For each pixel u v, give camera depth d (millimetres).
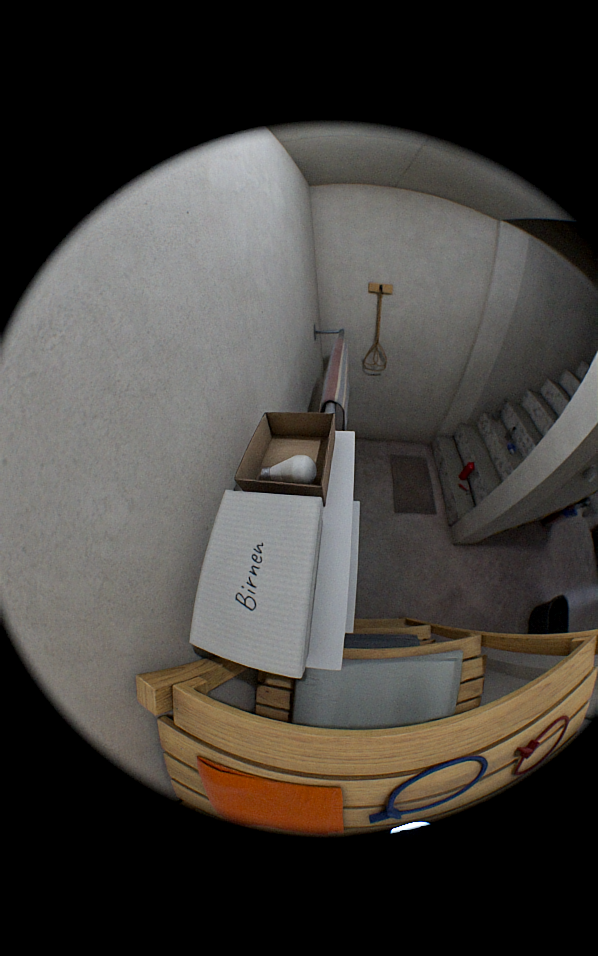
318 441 433
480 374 1243
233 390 343
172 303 139
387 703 302
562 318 476
